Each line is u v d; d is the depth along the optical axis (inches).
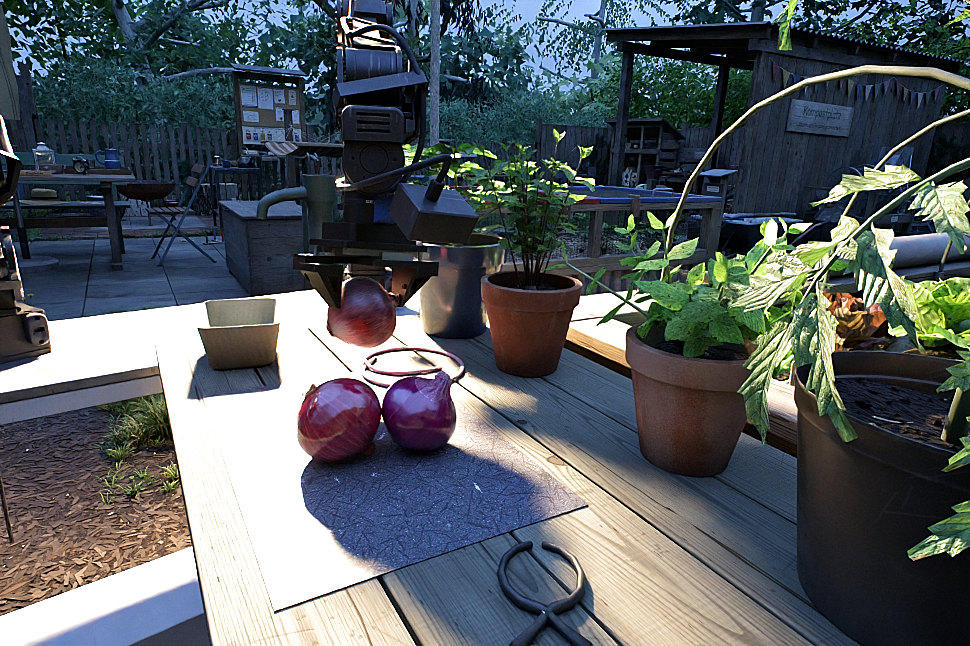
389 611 14.73
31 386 31.47
